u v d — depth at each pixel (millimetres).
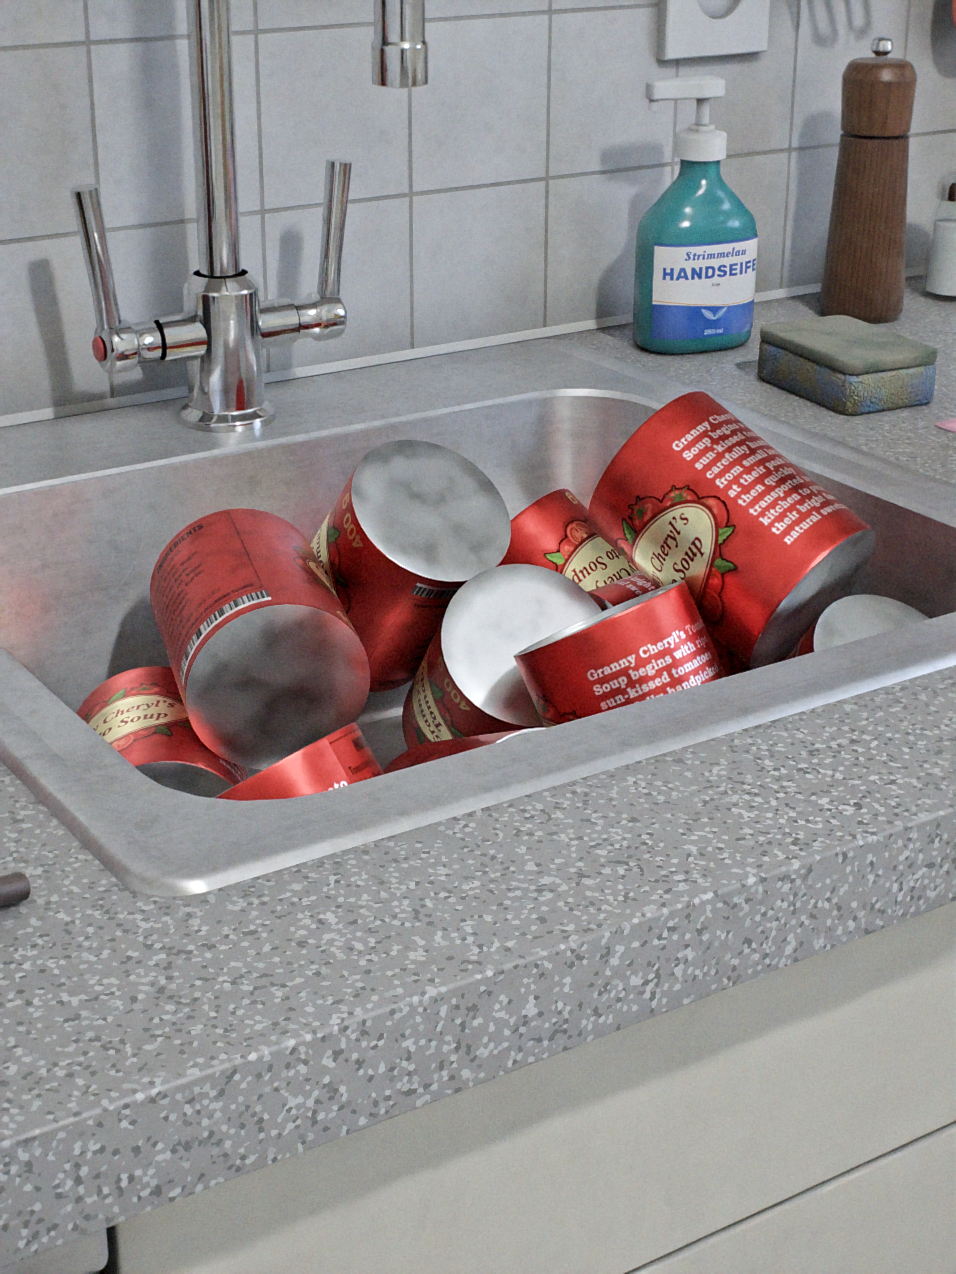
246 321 1096
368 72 1180
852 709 790
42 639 1052
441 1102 680
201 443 1091
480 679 990
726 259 1254
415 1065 611
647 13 1274
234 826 695
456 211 1244
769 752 755
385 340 1247
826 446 1089
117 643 1077
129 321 1149
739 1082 763
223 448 1084
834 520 947
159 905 651
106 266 1057
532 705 990
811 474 1065
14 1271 592
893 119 1297
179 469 1070
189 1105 568
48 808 711
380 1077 605
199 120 1060
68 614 1057
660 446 965
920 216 1462
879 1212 842
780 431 1115
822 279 1362
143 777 729
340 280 1140
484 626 1002
